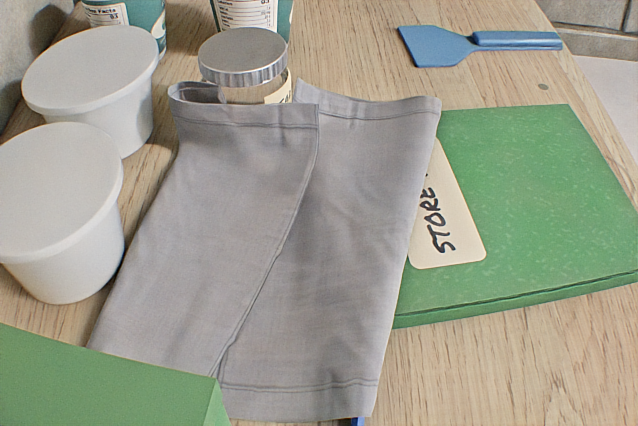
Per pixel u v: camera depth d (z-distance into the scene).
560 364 0.339
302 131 0.435
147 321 0.358
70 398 0.238
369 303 0.343
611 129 0.499
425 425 0.317
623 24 0.755
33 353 0.253
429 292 0.362
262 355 0.347
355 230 0.385
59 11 0.646
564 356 0.343
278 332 0.357
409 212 0.389
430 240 0.391
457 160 0.444
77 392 0.241
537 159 0.446
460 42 0.586
